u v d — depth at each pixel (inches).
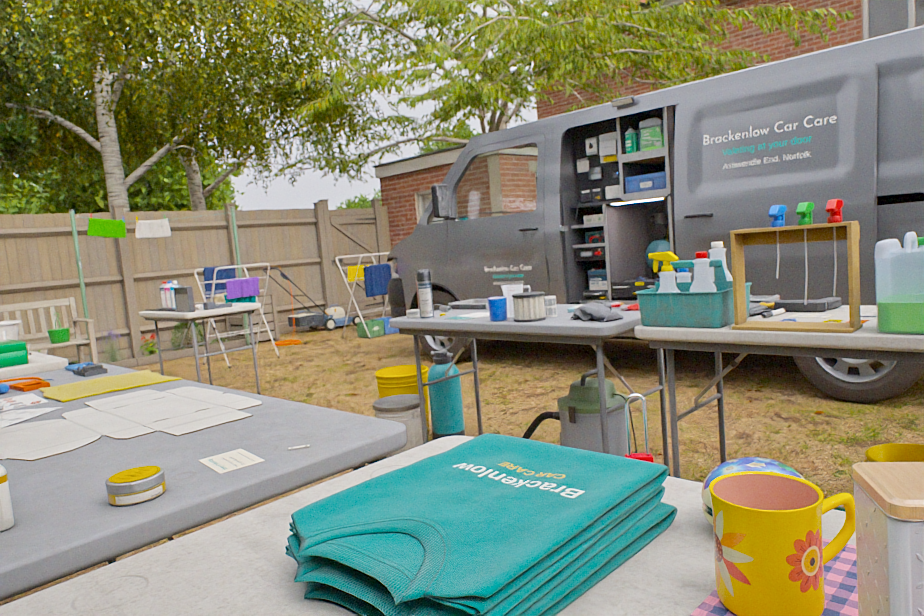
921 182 127.62
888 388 137.01
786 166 142.53
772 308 89.84
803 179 139.84
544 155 191.77
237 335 336.37
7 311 253.45
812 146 138.92
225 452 44.97
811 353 72.68
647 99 169.77
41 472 44.01
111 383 76.23
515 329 100.42
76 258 269.36
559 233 188.02
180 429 51.99
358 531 25.37
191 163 522.33
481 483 29.04
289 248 374.19
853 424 128.78
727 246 152.47
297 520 26.52
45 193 1142.50
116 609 25.22
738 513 20.52
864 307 86.59
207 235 339.39
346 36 554.94
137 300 314.55
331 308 373.67
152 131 459.29
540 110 544.43
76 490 39.68
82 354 269.97
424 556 23.07
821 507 20.47
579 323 94.64
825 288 139.41
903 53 130.38
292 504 34.41
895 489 16.17
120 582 27.39
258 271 360.43
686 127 158.22
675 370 190.70
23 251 280.93
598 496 25.87
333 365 249.12
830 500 21.74
